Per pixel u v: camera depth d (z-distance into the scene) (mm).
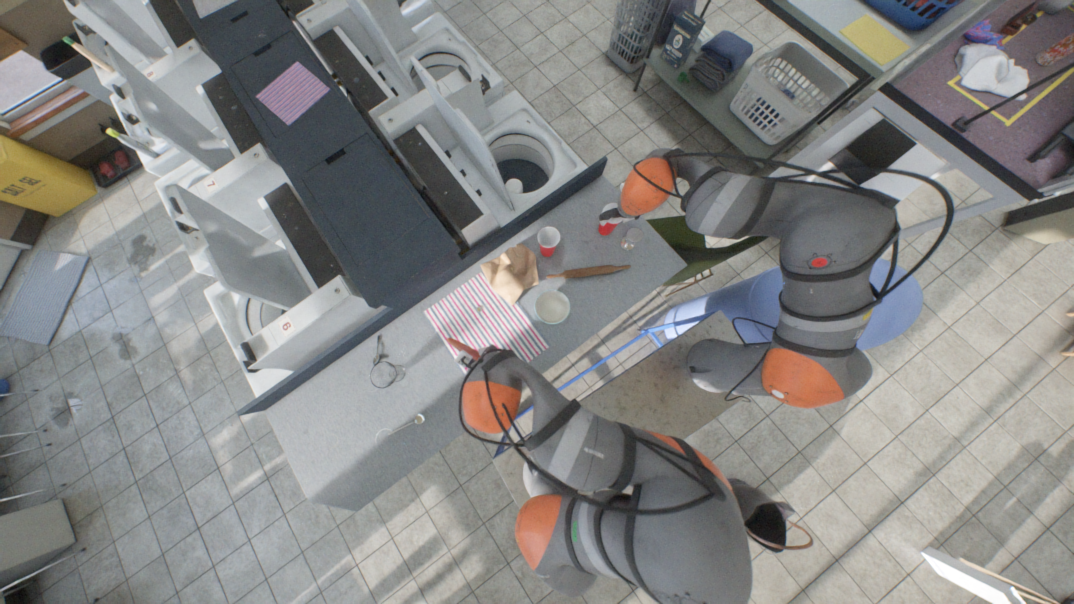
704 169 545
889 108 1145
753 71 1604
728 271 1897
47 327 2112
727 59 1724
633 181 590
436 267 865
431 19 1274
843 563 1546
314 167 917
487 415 423
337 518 1741
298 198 936
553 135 1129
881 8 1199
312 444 950
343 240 858
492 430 432
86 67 1838
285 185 931
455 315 1006
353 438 946
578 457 362
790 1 1250
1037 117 1038
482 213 869
